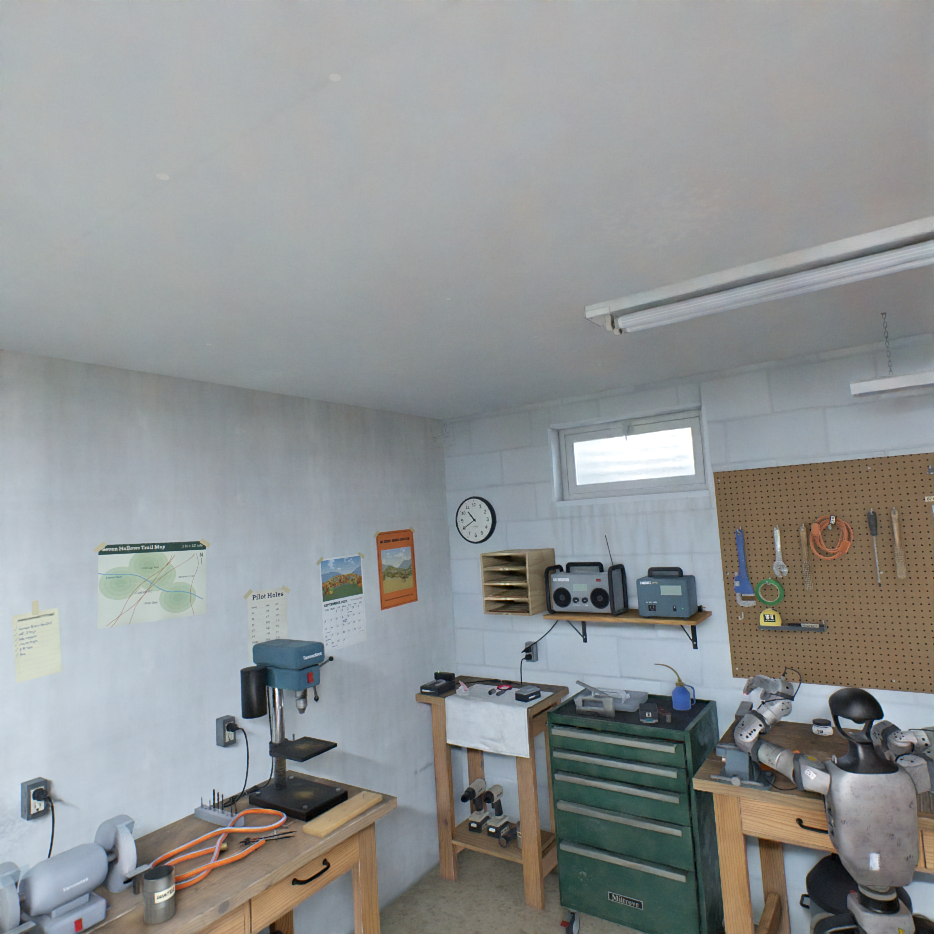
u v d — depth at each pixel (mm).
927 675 2437
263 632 2641
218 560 2502
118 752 2124
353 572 3102
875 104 1008
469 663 3664
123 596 2187
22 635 1929
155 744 2228
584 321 2054
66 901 1621
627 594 3142
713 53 872
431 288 1679
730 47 862
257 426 2719
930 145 1138
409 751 3308
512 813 3467
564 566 3341
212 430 2538
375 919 2271
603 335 2231
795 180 1232
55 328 1804
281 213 1234
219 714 2441
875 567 2544
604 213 1319
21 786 1885
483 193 1207
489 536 3592
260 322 1864
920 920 1668
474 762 3552
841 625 2604
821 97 982
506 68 875
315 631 2870
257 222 1264
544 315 1966
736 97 969
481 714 3093
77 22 753
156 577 2289
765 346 2536
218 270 1481
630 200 1270
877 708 1662
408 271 1557
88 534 2114
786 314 2118
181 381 2447
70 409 2106
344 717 2962
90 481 2136
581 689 3263
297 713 2744
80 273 1449
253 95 897
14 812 1869
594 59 869
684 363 2747
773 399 2796
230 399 2621
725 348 2528
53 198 1130
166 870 1727
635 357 2582
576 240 1441
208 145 1005
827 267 1553
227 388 2615
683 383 3025
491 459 3623
